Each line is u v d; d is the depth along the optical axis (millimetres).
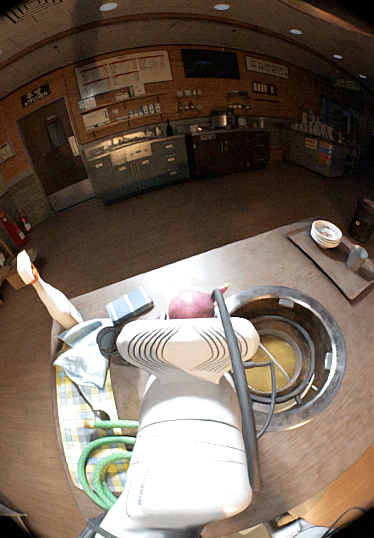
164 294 560
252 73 2312
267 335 526
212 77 2248
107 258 1896
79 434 281
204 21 932
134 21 798
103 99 2136
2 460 385
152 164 2662
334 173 2811
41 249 2316
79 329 453
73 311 475
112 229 2304
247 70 2243
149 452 63
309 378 352
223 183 2884
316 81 2381
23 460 478
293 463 187
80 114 2077
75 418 311
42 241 2488
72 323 452
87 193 3221
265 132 2709
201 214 2241
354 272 486
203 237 1911
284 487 147
